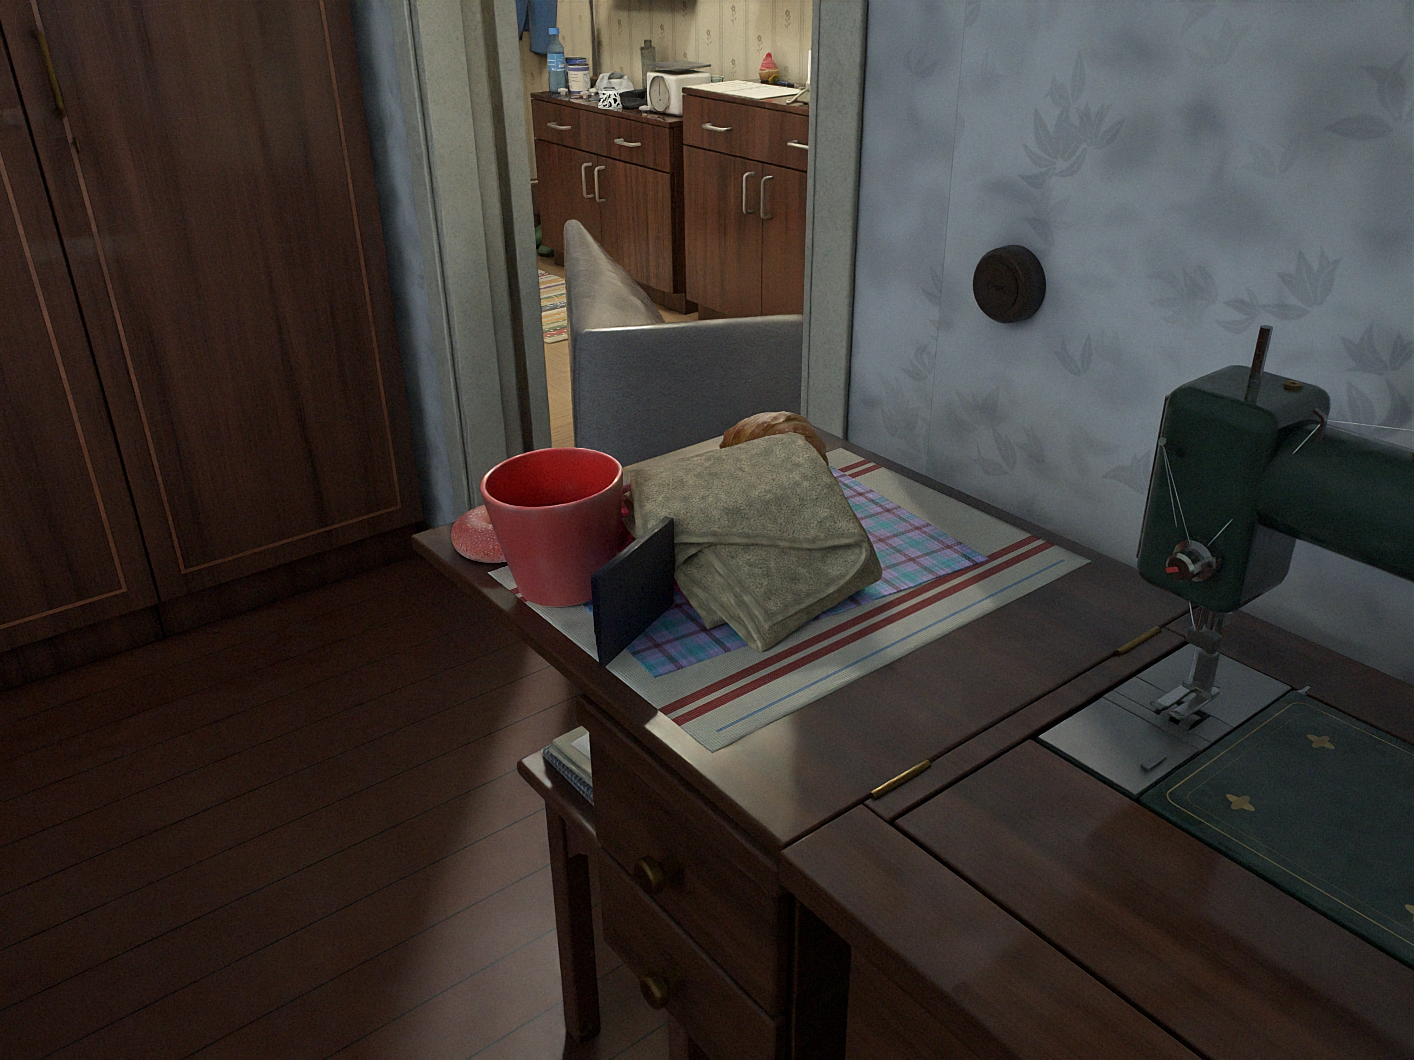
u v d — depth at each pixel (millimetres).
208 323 2072
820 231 1312
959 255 1180
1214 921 634
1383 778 733
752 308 3680
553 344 3799
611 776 844
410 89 2001
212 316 2072
